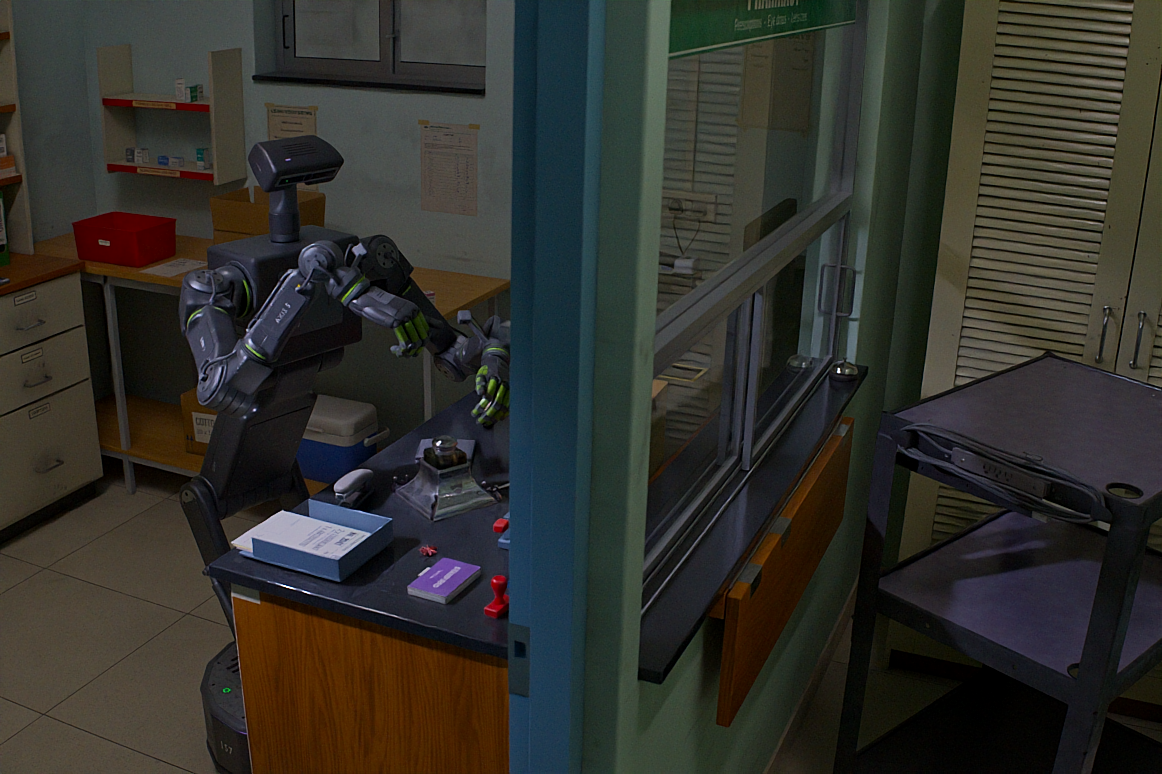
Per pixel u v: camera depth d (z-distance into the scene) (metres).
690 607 1.913
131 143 4.413
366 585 1.941
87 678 3.251
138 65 4.328
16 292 3.754
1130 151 2.751
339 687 1.969
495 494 2.234
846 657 3.515
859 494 3.504
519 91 1.419
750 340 3.196
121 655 3.370
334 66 4.161
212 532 2.744
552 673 1.661
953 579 2.588
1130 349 2.895
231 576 1.967
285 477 2.907
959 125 2.886
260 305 2.419
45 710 3.098
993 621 2.425
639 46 1.386
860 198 2.915
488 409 2.420
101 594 3.678
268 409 2.642
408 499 2.224
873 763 2.739
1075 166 2.820
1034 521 2.865
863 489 3.564
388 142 4.030
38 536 4.010
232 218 3.886
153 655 3.380
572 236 1.440
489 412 2.418
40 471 3.949
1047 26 2.747
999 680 3.067
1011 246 2.935
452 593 1.911
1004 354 3.032
